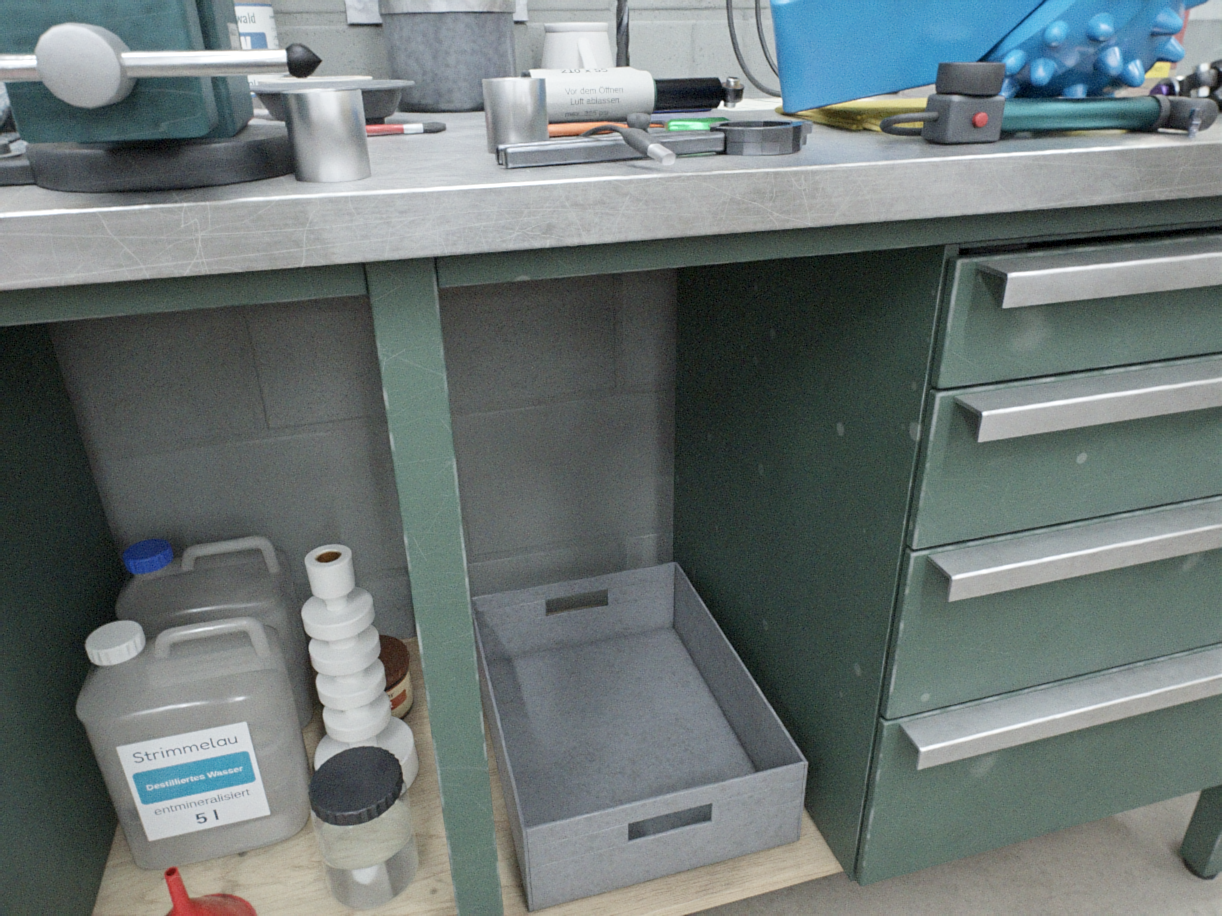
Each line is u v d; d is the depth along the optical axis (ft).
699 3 3.568
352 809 2.714
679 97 2.493
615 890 2.936
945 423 2.166
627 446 4.346
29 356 3.000
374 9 3.236
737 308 3.212
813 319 2.663
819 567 2.849
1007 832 2.994
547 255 1.729
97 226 1.348
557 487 4.333
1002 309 2.069
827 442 2.682
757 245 1.844
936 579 2.386
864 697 2.672
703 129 1.821
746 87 3.766
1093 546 2.365
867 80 2.059
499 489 4.248
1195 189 1.897
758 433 3.180
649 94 2.445
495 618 3.898
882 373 2.333
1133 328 2.207
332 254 1.460
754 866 3.012
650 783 3.318
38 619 2.784
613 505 4.468
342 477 3.998
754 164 1.648
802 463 2.867
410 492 1.843
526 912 2.868
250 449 3.826
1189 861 3.578
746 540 3.433
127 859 3.084
